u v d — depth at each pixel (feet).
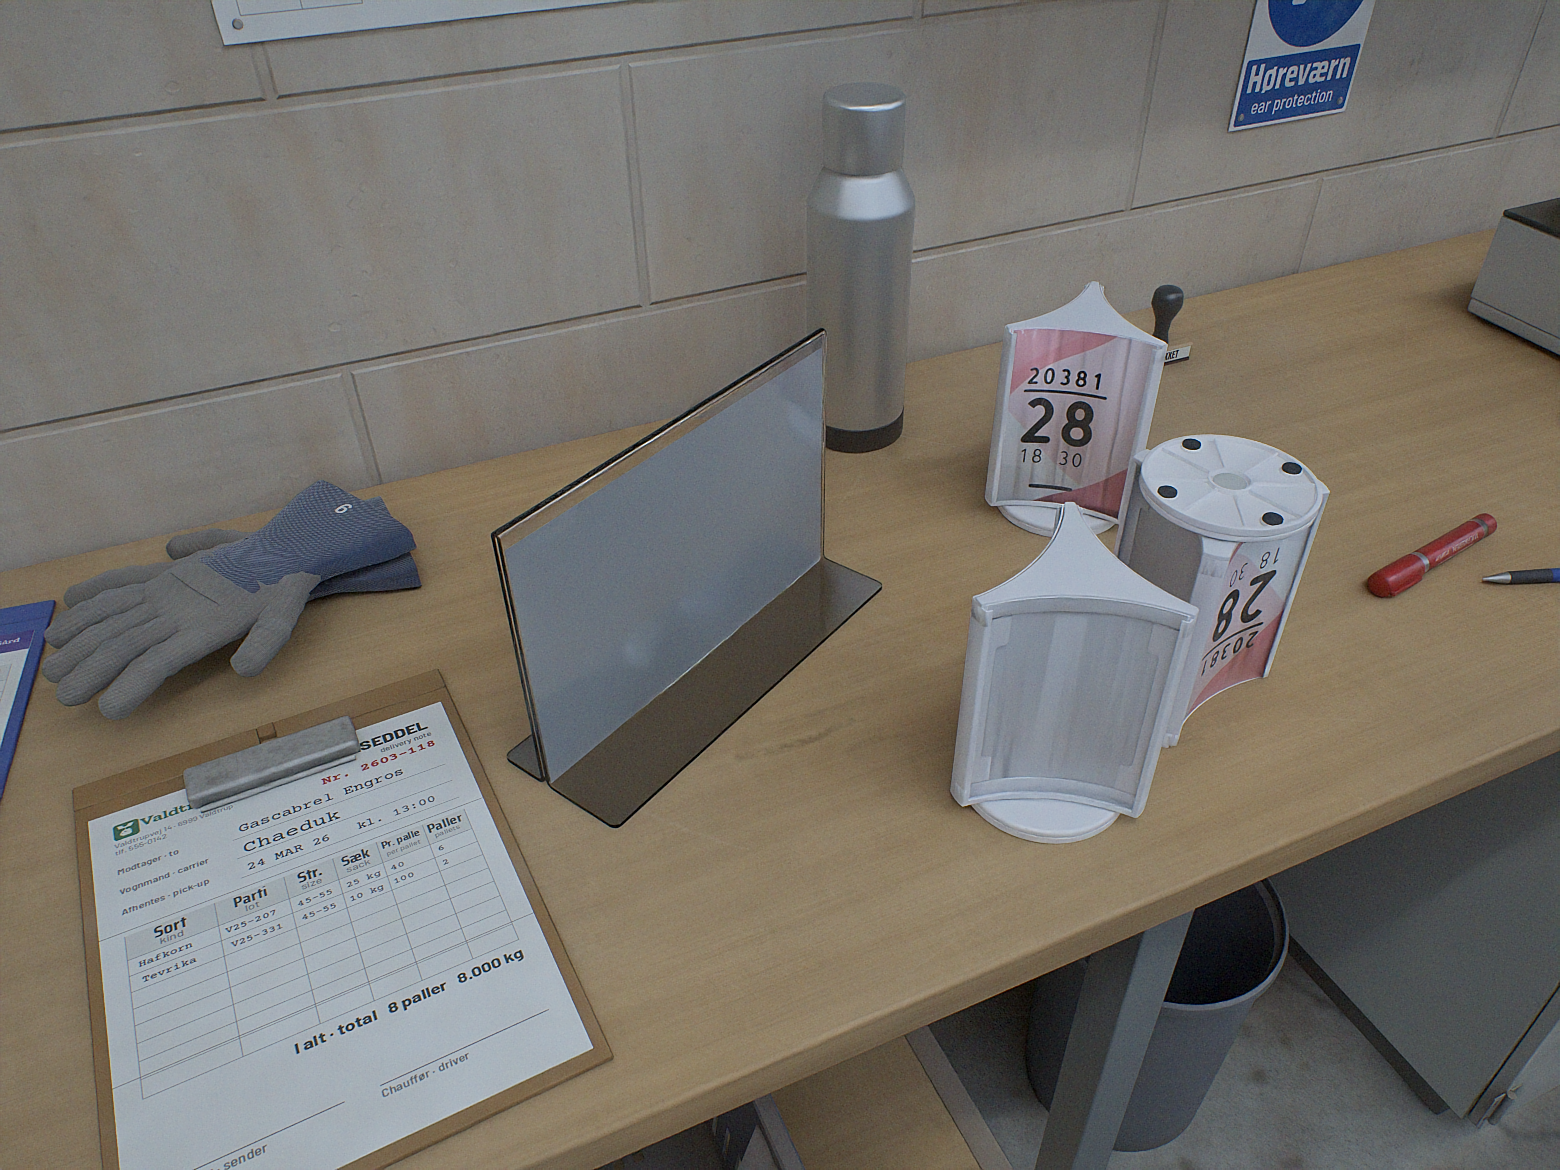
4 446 2.795
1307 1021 5.148
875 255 2.938
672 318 3.335
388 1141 1.768
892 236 2.926
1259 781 2.330
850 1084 3.919
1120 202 3.759
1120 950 2.523
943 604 2.772
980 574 2.860
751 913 2.099
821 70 3.096
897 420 3.300
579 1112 1.816
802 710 2.500
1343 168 4.078
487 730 2.464
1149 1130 4.576
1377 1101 4.862
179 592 2.568
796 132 3.167
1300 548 2.344
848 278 2.977
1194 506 2.169
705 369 3.477
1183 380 3.604
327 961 2.013
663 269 3.236
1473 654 2.615
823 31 3.038
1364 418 3.416
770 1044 1.902
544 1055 1.874
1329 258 4.308
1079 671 2.064
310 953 2.026
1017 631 2.004
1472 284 4.120
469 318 3.088
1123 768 2.170
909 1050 4.012
